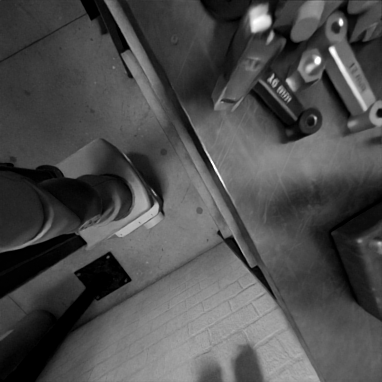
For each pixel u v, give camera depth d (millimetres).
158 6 135
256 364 389
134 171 436
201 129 155
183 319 639
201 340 519
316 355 222
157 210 732
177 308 714
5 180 128
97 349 753
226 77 112
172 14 137
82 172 414
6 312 975
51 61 797
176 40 139
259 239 182
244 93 125
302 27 127
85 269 979
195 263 991
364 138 177
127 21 413
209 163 169
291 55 154
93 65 821
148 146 915
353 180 184
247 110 157
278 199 177
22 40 770
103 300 1036
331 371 231
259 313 498
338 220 191
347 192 186
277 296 218
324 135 171
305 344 219
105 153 413
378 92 170
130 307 932
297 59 146
